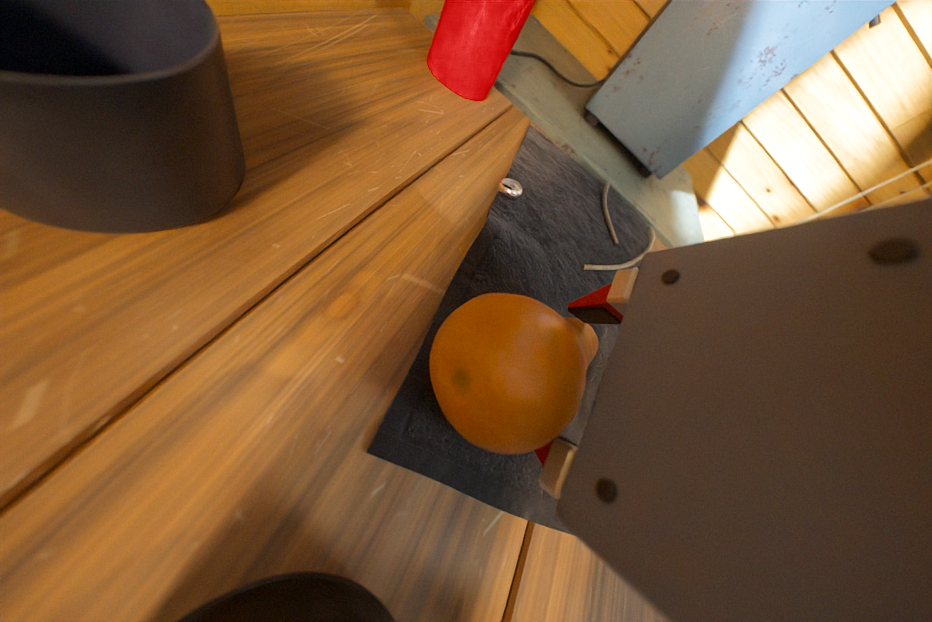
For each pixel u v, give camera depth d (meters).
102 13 0.097
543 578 0.128
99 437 0.082
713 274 0.089
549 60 0.536
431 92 0.258
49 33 0.095
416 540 0.111
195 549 0.082
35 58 0.097
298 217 0.144
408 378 0.133
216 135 0.098
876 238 0.061
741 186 0.774
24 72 0.097
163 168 0.088
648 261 0.115
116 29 0.101
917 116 0.558
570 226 0.269
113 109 0.069
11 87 0.056
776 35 0.323
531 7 0.233
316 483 0.103
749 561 0.052
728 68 0.359
